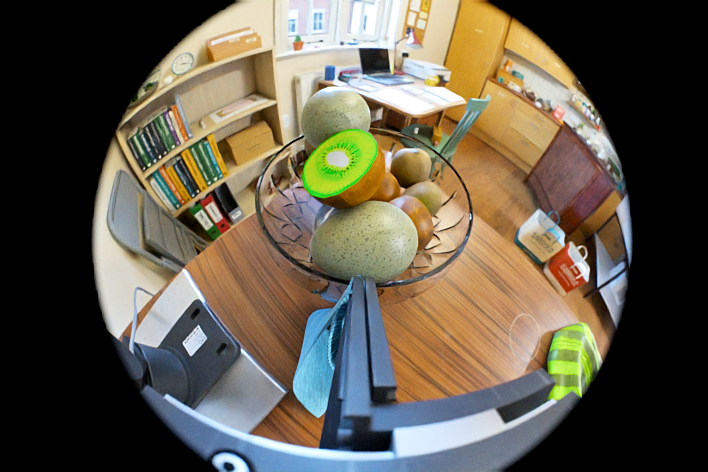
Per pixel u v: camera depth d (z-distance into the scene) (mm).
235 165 991
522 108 1629
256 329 179
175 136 577
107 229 228
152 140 479
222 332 151
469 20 1211
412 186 210
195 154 715
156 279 425
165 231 542
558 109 1331
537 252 1304
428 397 158
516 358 179
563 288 1179
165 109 465
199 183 824
